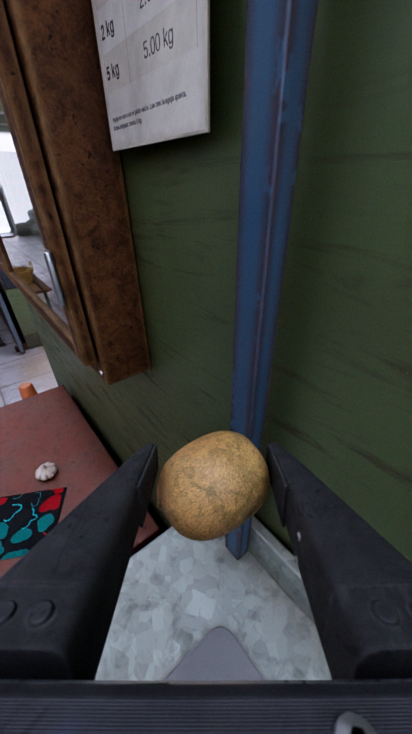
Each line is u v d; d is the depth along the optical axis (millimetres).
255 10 120
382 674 52
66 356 1088
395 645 50
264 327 189
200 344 322
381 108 129
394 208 139
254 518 354
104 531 77
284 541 334
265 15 117
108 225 326
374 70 126
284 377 239
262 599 333
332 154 152
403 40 116
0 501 828
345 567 65
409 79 119
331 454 229
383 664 51
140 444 694
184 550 379
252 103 136
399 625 53
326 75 141
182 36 174
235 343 211
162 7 177
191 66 176
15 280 675
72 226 304
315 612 72
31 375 2291
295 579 308
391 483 196
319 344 201
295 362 224
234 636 303
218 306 273
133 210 329
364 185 146
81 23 243
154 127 222
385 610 55
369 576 63
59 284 327
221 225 232
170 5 172
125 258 355
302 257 187
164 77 196
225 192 217
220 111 195
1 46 228
